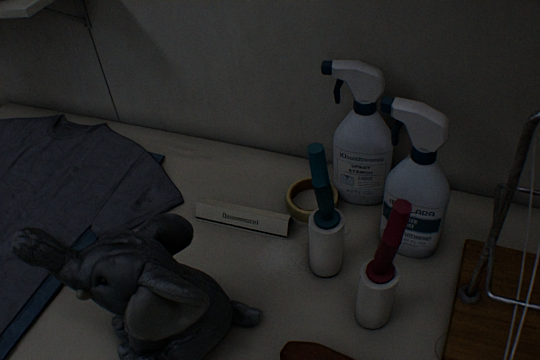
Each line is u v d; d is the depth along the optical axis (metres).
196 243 0.803
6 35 1.127
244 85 0.876
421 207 0.622
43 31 1.047
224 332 0.618
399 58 0.685
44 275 0.785
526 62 0.574
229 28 0.806
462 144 0.721
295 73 0.803
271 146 0.946
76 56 1.050
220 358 0.634
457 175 0.764
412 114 0.560
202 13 0.811
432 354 0.570
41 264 0.514
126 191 0.908
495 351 0.529
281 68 0.810
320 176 0.588
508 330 0.546
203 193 0.893
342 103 0.795
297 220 0.802
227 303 0.630
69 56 1.062
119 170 0.964
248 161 0.939
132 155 0.996
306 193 0.846
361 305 0.597
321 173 0.585
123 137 1.057
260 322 0.667
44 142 1.095
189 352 0.592
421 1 0.607
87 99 1.136
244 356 0.630
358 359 0.592
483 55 0.607
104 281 0.529
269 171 0.907
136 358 0.604
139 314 0.527
